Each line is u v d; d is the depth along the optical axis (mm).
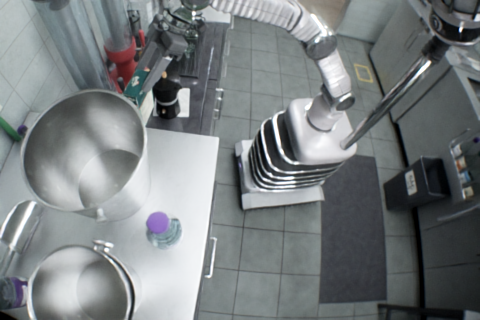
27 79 682
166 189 584
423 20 1511
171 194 577
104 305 408
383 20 2331
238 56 2475
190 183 590
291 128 1118
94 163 616
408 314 1197
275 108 2143
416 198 1311
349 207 1664
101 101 485
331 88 822
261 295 1410
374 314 1247
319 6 3021
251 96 2213
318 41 611
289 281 1443
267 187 1505
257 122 2074
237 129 2045
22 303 364
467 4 316
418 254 1412
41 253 503
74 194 550
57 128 484
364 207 1653
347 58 2484
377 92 2235
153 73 604
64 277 389
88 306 405
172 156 626
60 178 509
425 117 1546
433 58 495
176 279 481
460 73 1204
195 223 542
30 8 624
